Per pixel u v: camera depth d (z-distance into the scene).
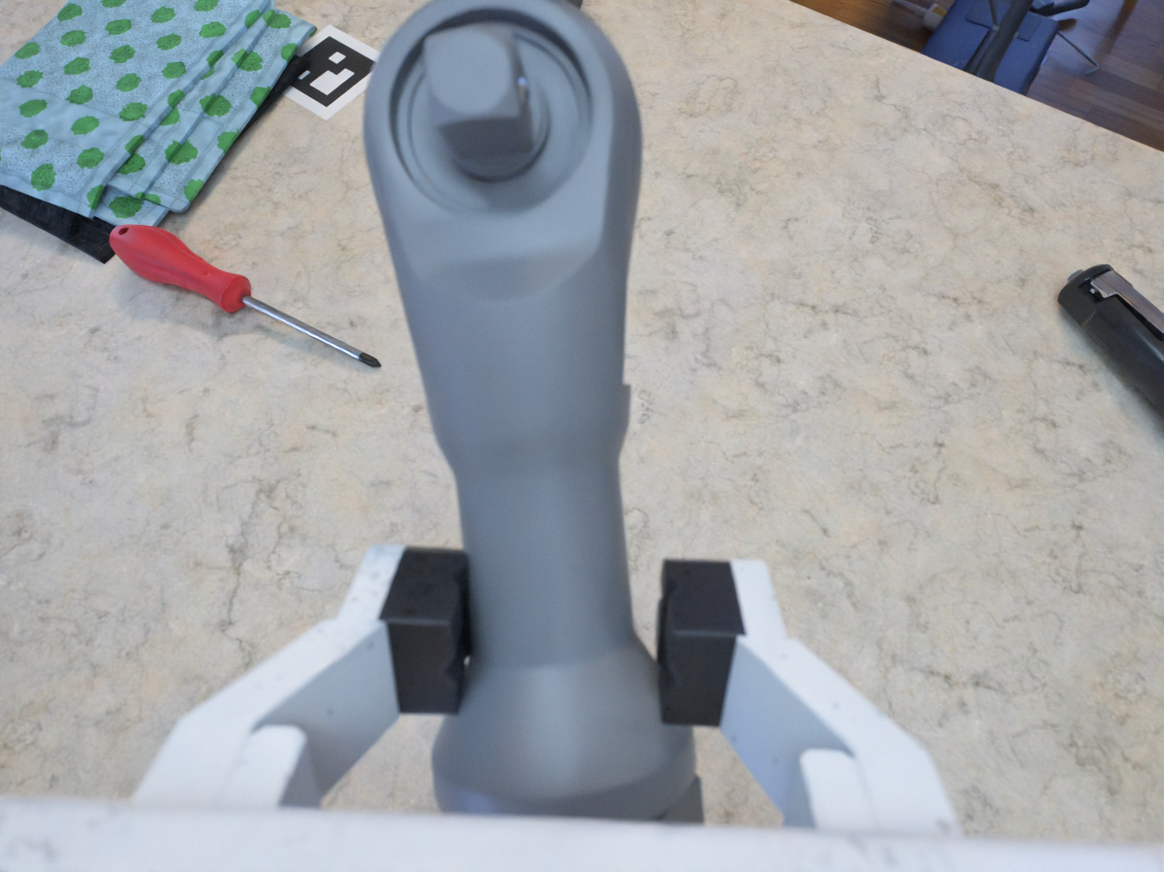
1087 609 0.373
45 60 0.523
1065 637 0.367
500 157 0.096
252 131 0.532
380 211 0.100
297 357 0.448
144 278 0.477
